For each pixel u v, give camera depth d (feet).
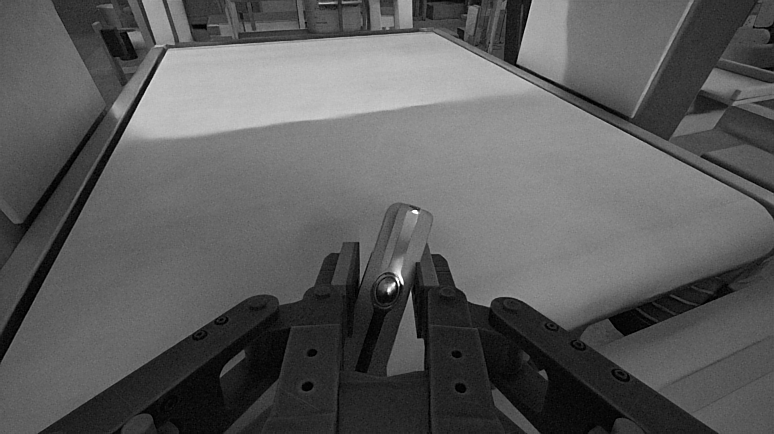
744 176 1.212
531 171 1.155
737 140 6.314
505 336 0.312
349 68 1.988
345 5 7.282
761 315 0.734
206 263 0.814
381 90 1.721
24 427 0.544
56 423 0.207
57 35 1.242
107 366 0.619
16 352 0.636
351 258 0.423
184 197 1.011
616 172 1.160
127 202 0.989
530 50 1.965
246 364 0.333
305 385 0.220
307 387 0.222
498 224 0.941
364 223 0.935
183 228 0.907
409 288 0.412
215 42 2.519
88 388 0.589
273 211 0.968
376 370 0.403
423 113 1.511
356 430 0.209
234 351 0.279
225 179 1.088
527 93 1.724
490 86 1.793
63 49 1.262
